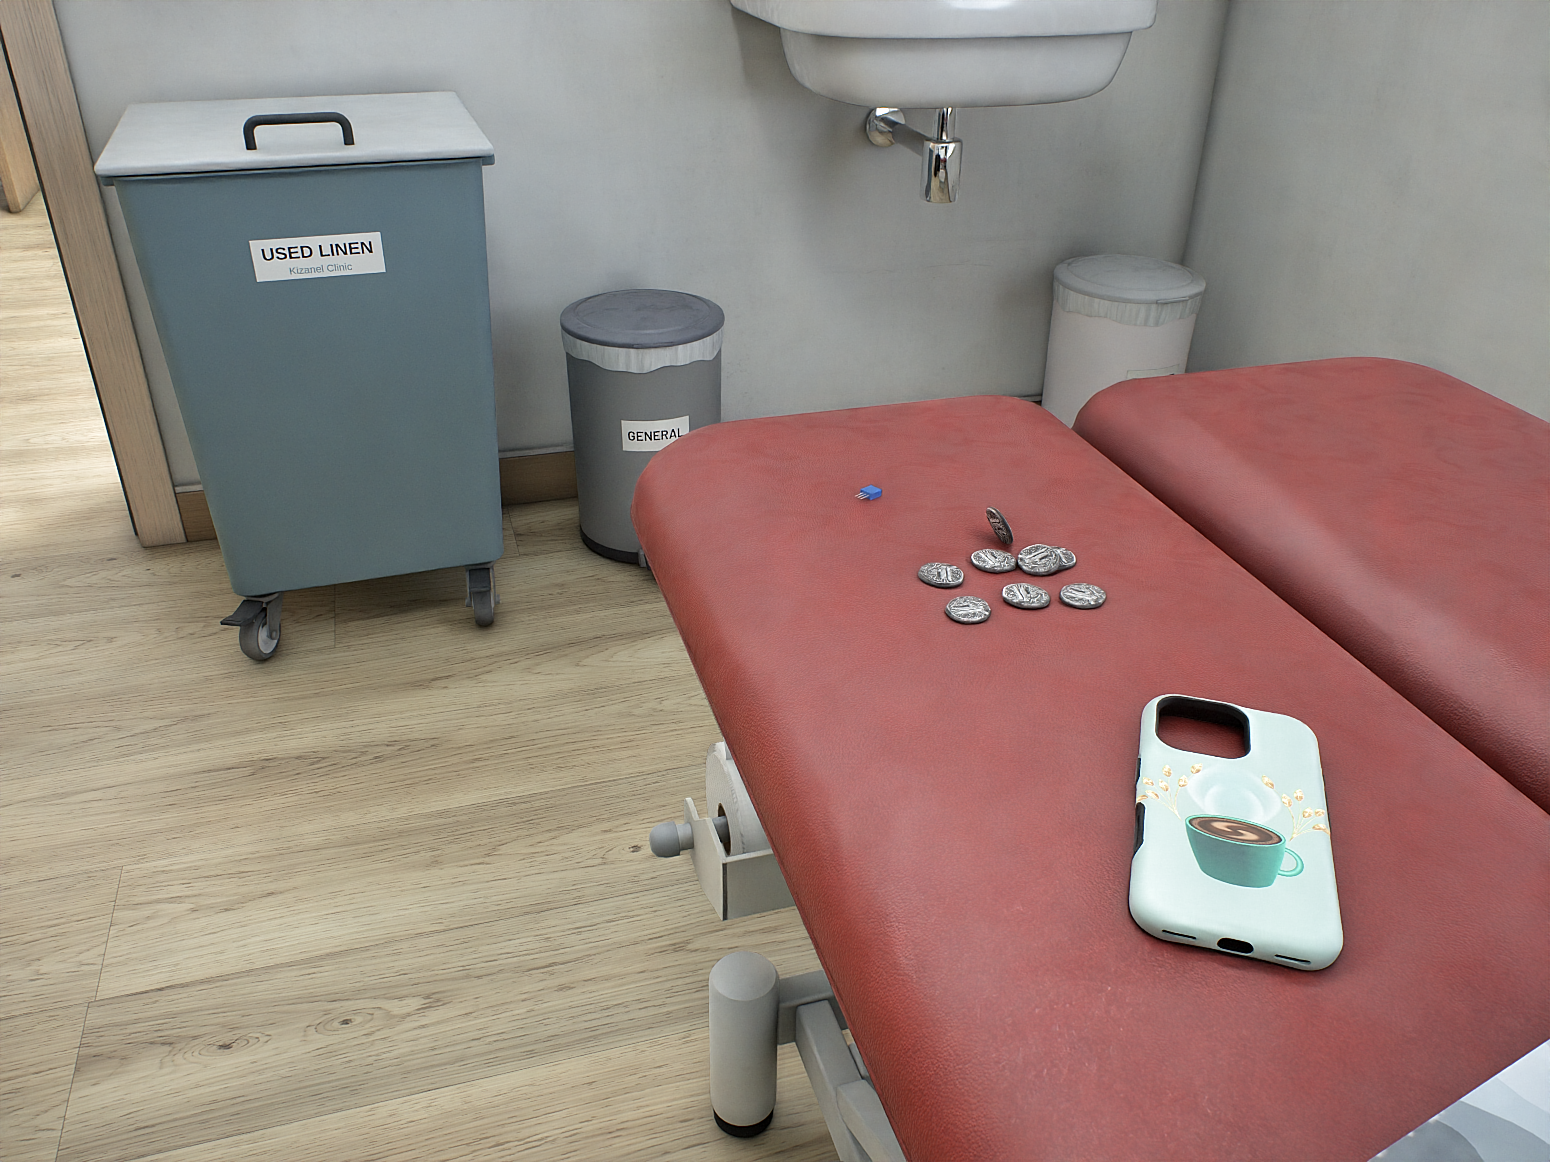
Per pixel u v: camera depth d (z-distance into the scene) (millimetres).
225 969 1298
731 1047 1073
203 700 1700
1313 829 524
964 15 1603
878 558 744
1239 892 492
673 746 1629
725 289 2144
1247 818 530
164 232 1461
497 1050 1217
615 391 1885
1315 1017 454
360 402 1641
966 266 2254
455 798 1535
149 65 1742
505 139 1924
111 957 1310
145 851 1446
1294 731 583
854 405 2326
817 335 2235
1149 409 963
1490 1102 394
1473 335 1754
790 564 741
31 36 1677
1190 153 2273
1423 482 844
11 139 3856
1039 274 2305
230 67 1771
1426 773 581
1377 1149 409
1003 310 2319
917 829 545
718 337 1922
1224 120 2206
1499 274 1699
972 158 2157
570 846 1465
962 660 652
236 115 1652
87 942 1327
